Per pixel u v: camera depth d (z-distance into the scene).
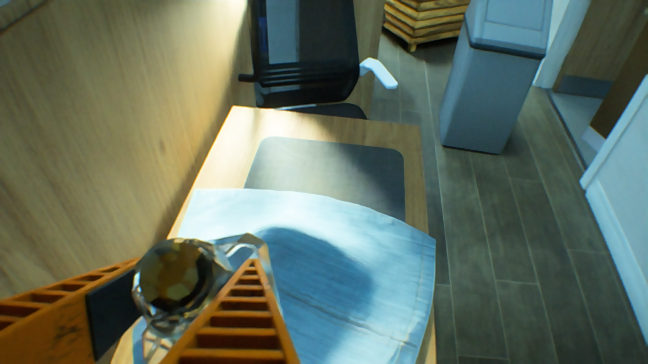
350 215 0.573
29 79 0.279
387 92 2.530
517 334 1.413
